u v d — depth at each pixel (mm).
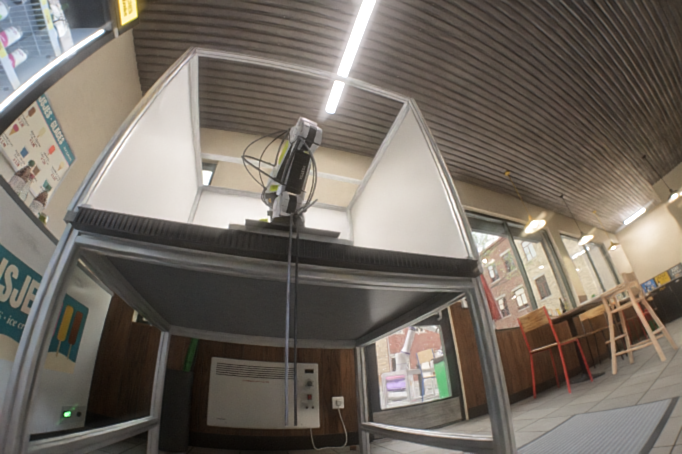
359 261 586
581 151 3048
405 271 630
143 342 1456
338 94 2446
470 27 1875
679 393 523
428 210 1073
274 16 1834
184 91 1059
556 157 3171
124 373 1299
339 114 2741
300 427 1405
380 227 1502
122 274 663
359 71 2314
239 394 1418
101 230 434
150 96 728
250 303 852
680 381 617
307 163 803
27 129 921
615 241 5227
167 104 911
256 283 707
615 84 2064
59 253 398
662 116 2239
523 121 2708
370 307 927
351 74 2338
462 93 2476
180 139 1171
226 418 1309
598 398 1057
